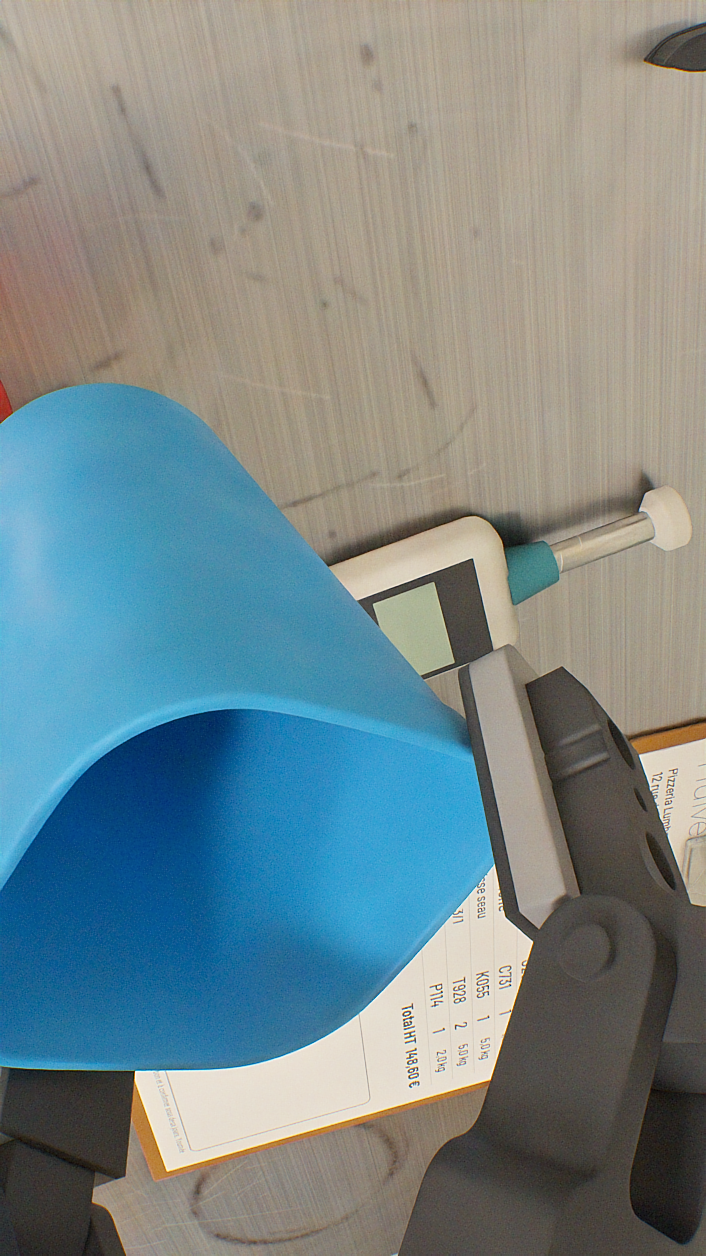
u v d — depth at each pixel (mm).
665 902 95
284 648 116
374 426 339
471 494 361
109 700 103
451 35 282
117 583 121
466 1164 82
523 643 403
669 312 342
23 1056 127
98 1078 141
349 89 283
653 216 323
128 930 152
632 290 335
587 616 404
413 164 298
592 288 331
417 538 356
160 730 186
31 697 116
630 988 87
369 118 288
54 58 263
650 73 300
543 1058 88
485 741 115
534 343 337
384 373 330
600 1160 80
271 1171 559
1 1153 127
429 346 328
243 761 179
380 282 314
